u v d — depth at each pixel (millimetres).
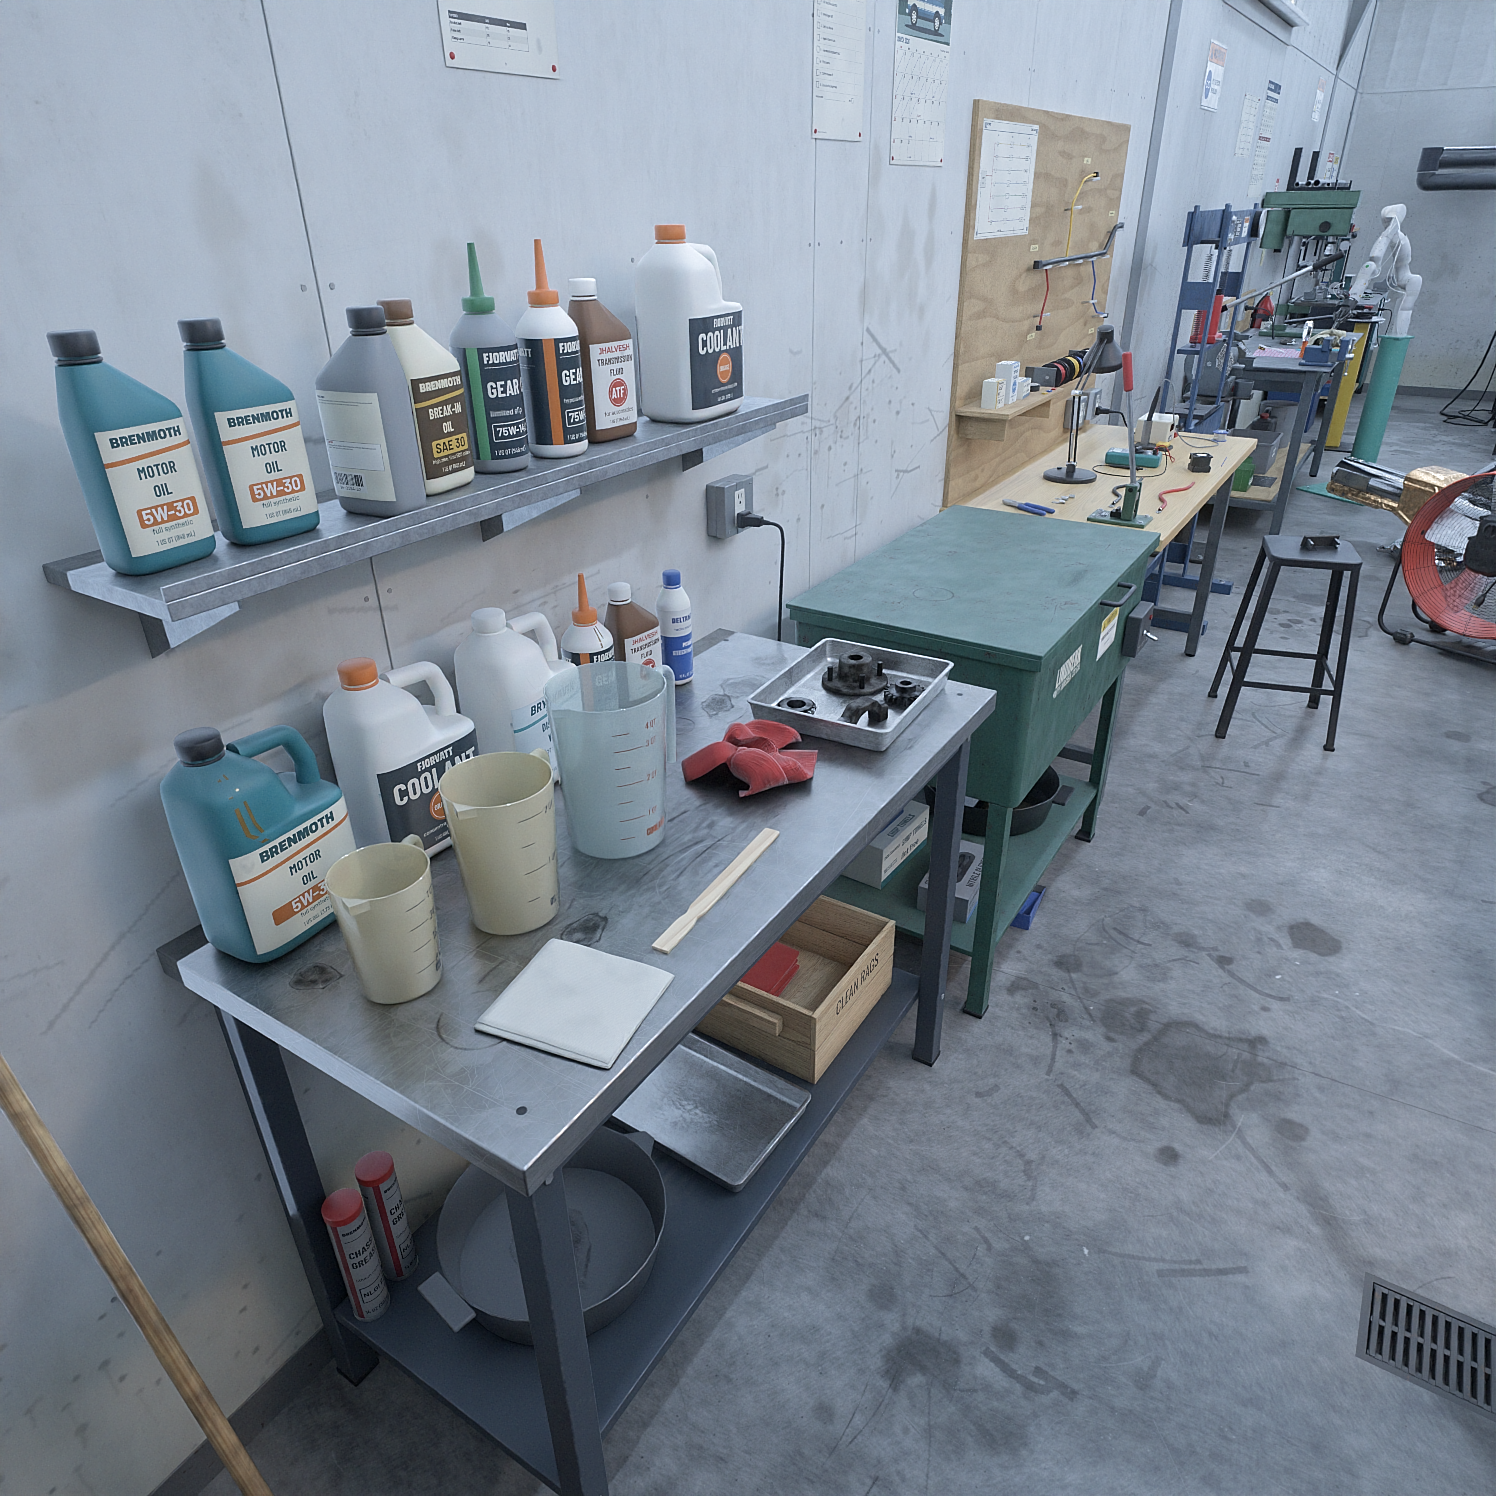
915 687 1835
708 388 1644
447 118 1325
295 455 1099
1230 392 5087
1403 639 4315
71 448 962
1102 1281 1820
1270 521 5980
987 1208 1954
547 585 1702
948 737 1727
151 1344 1106
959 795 1951
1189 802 3243
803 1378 1678
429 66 1286
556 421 1422
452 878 1387
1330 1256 1856
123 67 1006
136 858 1217
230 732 1280
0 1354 1225
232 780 1139
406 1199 1783
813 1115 1906
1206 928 2687
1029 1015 2412
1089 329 3830
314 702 1373
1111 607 2418
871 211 2297
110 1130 1275
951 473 3030
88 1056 1227
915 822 2625
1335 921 2705
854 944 2218
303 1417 1636
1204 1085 2215
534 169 1465
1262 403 6665
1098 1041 2335
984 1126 2127
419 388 1212
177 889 1271
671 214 1735
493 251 1440
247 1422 1589
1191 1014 2407
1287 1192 1976
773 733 1697
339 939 1275
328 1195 1621
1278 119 6004
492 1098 1045
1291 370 5754
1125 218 3933
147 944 1255
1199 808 3210
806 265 2126
